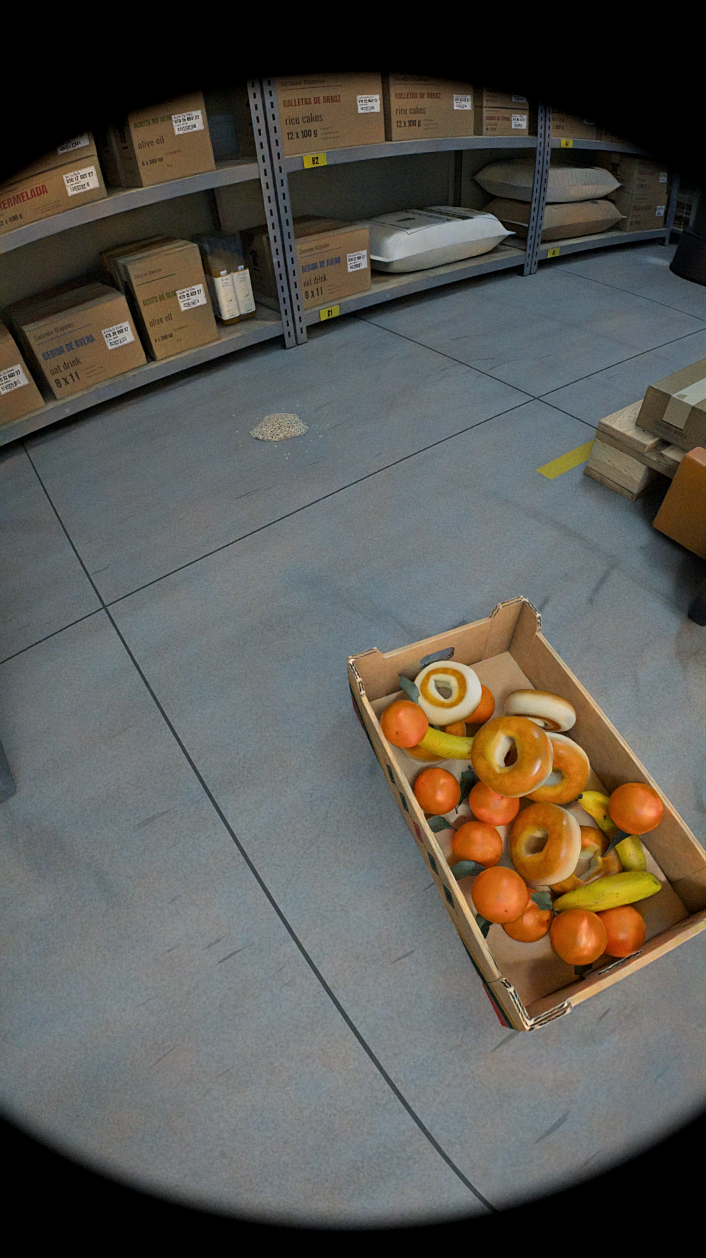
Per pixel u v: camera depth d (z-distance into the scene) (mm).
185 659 935
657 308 1822
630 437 1030
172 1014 599
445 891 622
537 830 652
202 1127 521
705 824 690
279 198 1352
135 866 716
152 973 630
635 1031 549
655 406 989
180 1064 564
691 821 695
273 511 1175
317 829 733
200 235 1504
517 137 1573
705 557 946
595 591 964
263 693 879
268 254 1668
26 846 740
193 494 1238
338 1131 515
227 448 1352
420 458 1260
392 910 662
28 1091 538
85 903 687
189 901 684
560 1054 545
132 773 805
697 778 732
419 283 1821
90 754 830
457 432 1321
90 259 1555
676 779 734
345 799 757
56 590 1072
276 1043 576
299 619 974
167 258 1329
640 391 1414
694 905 606
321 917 662
